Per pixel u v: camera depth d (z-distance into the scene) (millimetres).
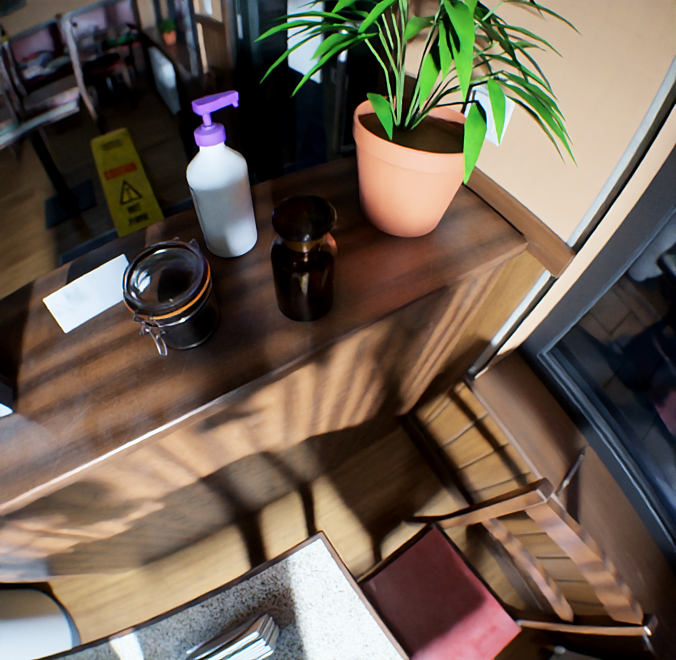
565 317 714
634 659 544
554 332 760
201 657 375
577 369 872
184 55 2164
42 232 1937
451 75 515
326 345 403
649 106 280
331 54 281
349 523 1198
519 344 884
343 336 410
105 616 935
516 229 542
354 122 397
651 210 445
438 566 742
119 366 375
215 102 308
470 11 206
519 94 282
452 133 437
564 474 730
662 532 594
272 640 385
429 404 1141
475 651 624
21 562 452
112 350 385
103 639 410
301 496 1243
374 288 447
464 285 526
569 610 516
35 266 1779
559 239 486
